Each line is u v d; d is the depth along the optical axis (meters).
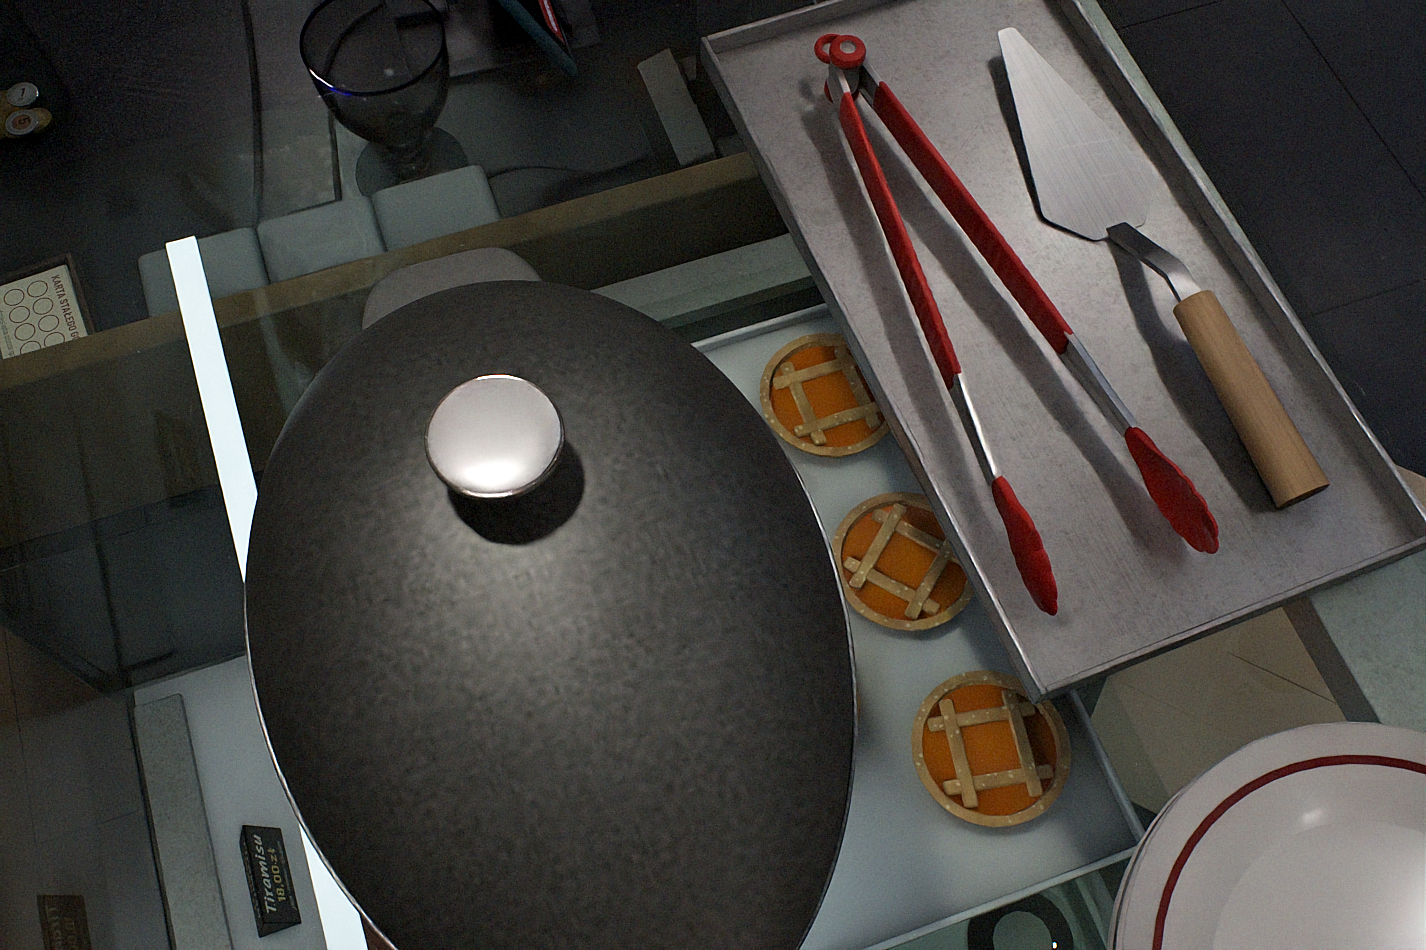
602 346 0.427
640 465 0.401
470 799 0.373
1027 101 0.605
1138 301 0.571
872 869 0.659
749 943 0.377
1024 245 0.582
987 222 0.558
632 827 0.372
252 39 1.054
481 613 0.381
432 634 0.381
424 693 0.378
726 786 0.380
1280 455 0.517
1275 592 0.515
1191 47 2.257
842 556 0.715
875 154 0.602
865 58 0.626
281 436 0.442
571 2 1.069
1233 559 0.521
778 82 0.619
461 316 0.436
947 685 0.681
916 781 0.677
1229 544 0.524
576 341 0.426
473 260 0.494
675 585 0.390
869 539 0.719
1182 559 0.521
